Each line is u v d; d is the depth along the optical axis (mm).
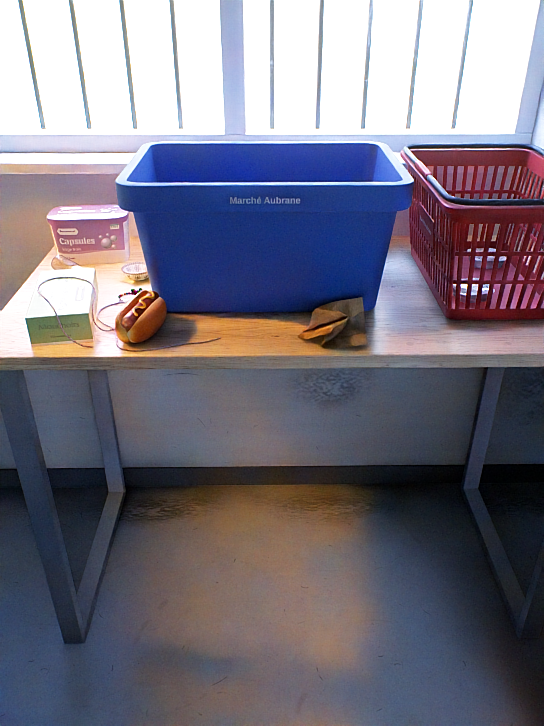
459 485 2201
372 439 2115
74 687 1567
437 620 1733
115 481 2106
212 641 1676
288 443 2118
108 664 1620
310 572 1873
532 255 1207
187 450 2127
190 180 1486
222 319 1304
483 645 1668
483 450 2061
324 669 1608
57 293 1264
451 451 2146
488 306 1277
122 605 1773
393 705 1529
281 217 1202
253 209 1168
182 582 1841
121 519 2058
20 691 1558
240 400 2025
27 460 1341
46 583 1838
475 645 1668
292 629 1708
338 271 1272
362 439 2114
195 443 2112
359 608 1766
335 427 2086
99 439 2015
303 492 2169
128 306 1216
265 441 2112
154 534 2002
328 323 1268
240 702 1534
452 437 2115
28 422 1290
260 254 1247
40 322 1181
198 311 1324
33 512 1418
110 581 1844
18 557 1922
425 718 1502
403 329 1267
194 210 1167
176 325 1280
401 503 2124
